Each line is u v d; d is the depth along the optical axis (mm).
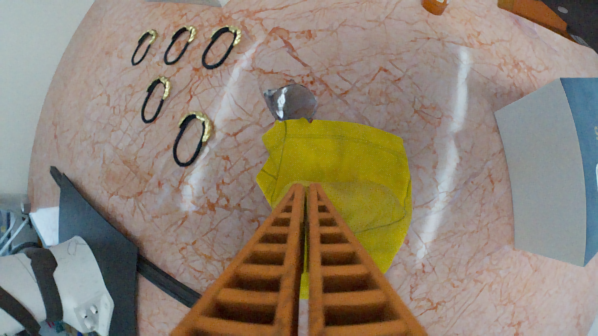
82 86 326
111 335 251
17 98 249
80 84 329
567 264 193
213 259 266
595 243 77
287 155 231
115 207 288
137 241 280
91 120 310
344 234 62
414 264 242
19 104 263
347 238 60
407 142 253
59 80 355
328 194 121
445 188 245
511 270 221
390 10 266
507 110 208
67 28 335
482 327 217
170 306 268
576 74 210
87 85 323
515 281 217
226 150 273
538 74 231
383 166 250
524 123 179
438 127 250
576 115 92
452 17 256
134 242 280
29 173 356
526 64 235
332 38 271
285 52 275
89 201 298
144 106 289
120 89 304
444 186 245
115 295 252
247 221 265
